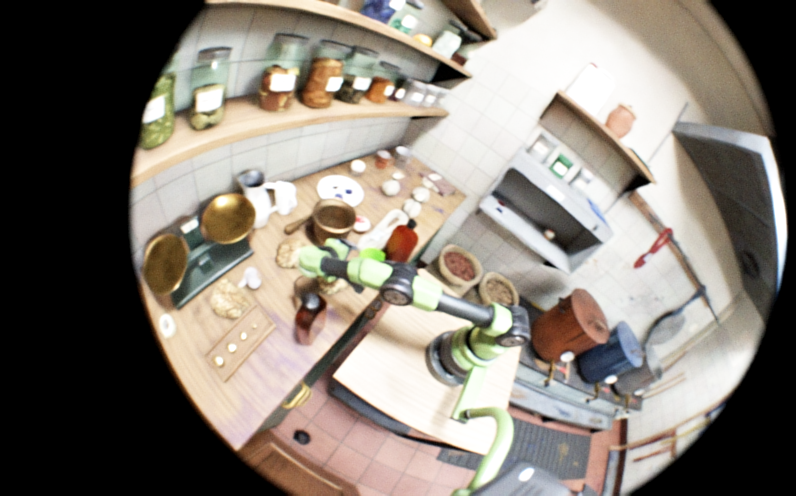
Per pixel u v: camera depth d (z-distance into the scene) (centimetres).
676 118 79.6
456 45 85.7
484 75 114.2
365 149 117.3
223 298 30.2
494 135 127.2
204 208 38.6
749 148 23.9
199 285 27.1
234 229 37.6
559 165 104.6
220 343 24.0
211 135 21.8
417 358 53.5
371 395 39.1
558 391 124.0
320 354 41.2
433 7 72.1
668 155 90.6
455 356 47.1
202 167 32.7
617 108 84.5
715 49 39.3
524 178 129.9
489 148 131.4
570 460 87.8
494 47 104.9
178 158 15.0
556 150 118.0
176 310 17.7
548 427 116.5
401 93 85.5
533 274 154.9
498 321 39.4
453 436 38.2
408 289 35.6
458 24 77.7
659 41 63.7
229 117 27.4
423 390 46.6
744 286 70.9
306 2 20.5
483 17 72.6
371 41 64.1
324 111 50.6
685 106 72.2
